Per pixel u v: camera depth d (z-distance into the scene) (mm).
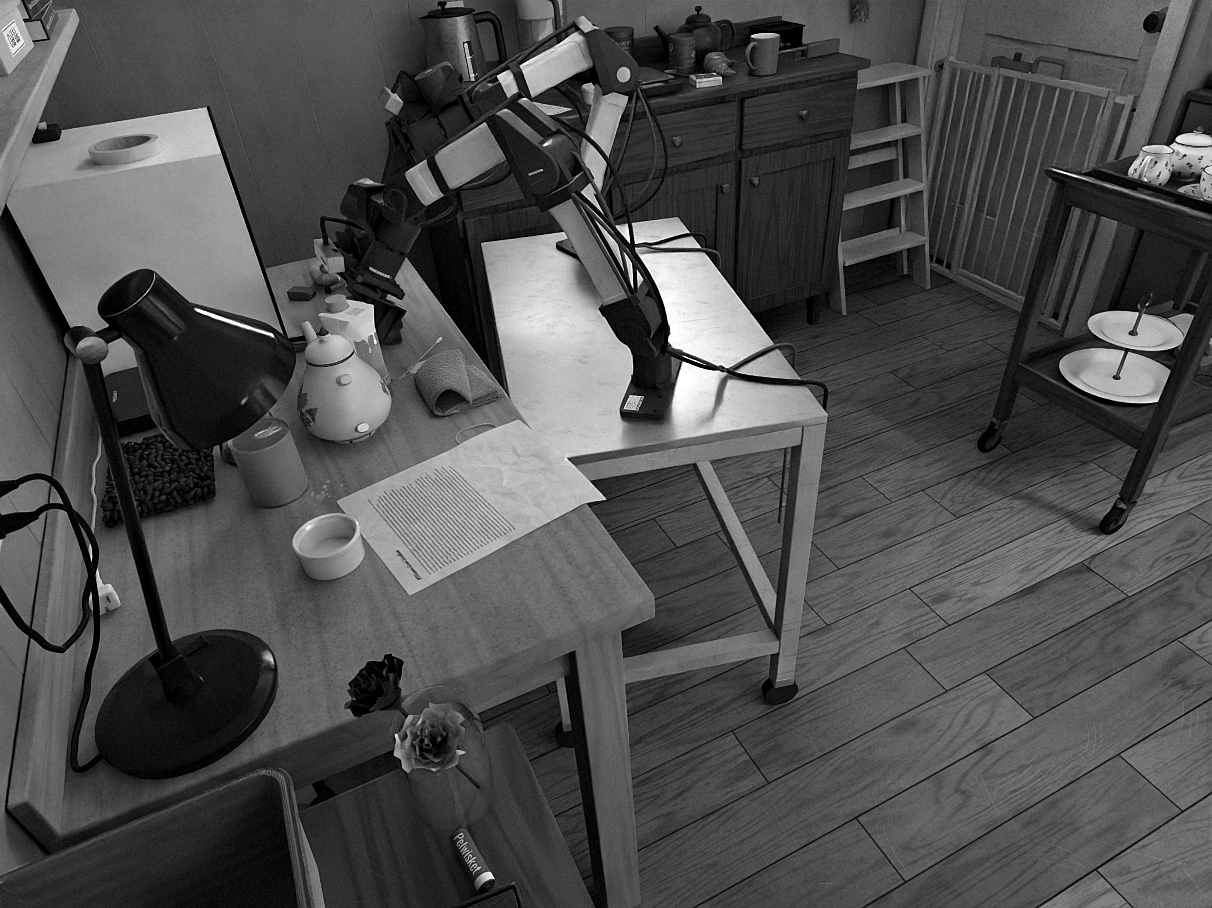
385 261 1288
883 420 2403
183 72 2002
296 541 928
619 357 1374
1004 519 2032
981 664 1686
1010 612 1792
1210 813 1409
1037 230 2818
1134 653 1686
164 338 615
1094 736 1539
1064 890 1322
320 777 867
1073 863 1355
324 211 2321
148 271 612
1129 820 1407
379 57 2174
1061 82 2480
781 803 1470
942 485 2150
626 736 1053
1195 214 1494
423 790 663
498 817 641
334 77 2152
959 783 1480
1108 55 2417
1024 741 1540
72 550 953
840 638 1763
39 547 907
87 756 755
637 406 1231
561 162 1104
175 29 1950
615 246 1175
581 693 960
